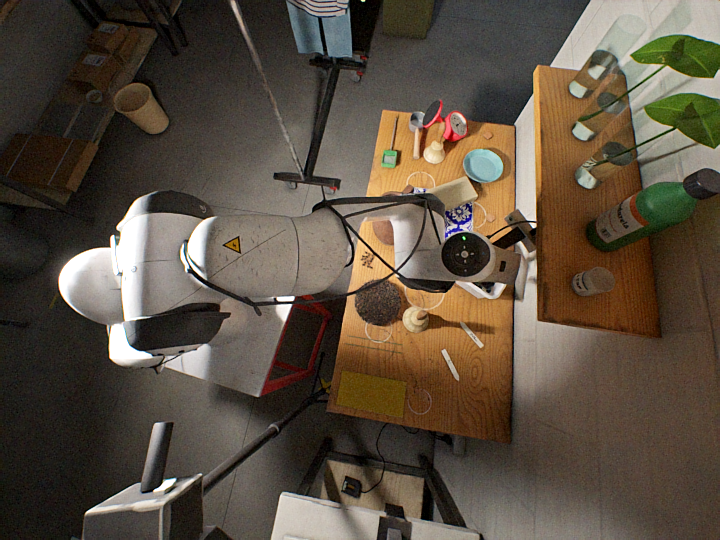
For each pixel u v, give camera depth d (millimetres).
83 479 1531
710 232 366
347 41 1860
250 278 308
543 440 644
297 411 981
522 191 954
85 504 1496
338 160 2118
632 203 372
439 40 2476
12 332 1775
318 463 1215
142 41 2251
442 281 470
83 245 1946
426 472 1326
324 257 350
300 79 2363
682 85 434
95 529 304
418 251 473
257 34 2533
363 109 2258
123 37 2157
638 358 443
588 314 419
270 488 1510
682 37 341
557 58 844
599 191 480
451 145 1064
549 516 583
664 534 363
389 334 863
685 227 400
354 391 815
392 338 860
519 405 769
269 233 316
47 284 1866
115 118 2274
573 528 515
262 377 866
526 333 791
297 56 2443
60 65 2159
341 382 822
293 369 1561
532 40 2463
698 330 364
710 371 343
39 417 1626
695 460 343
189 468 1542
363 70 2382
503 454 811
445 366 834
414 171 1032
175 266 321
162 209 335
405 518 857
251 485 1515
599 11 669
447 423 789
